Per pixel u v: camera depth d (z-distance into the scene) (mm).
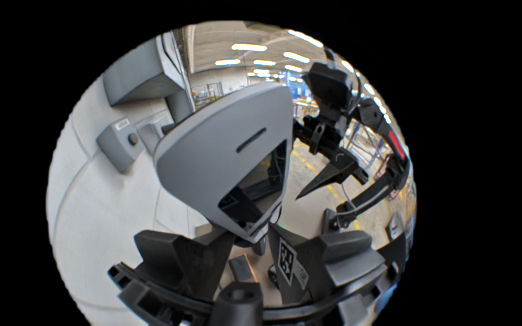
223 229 84
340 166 78
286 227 445
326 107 71
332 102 56
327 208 416
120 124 100
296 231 426
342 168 77
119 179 147
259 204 60
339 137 75
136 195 194
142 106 218
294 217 463
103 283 57
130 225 157
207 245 57
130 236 148
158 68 75
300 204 493
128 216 157
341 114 74
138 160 216
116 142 104
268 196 62
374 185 148
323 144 104
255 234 105
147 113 257
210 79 6134
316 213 450
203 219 745
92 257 58
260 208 65
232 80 6589
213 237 67
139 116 211
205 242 59
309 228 419
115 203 131
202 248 52
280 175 56
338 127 78
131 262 128
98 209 91
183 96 463
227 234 84
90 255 56
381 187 120
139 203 200
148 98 234
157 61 58
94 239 72
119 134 103
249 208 54
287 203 509
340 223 285
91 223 73
